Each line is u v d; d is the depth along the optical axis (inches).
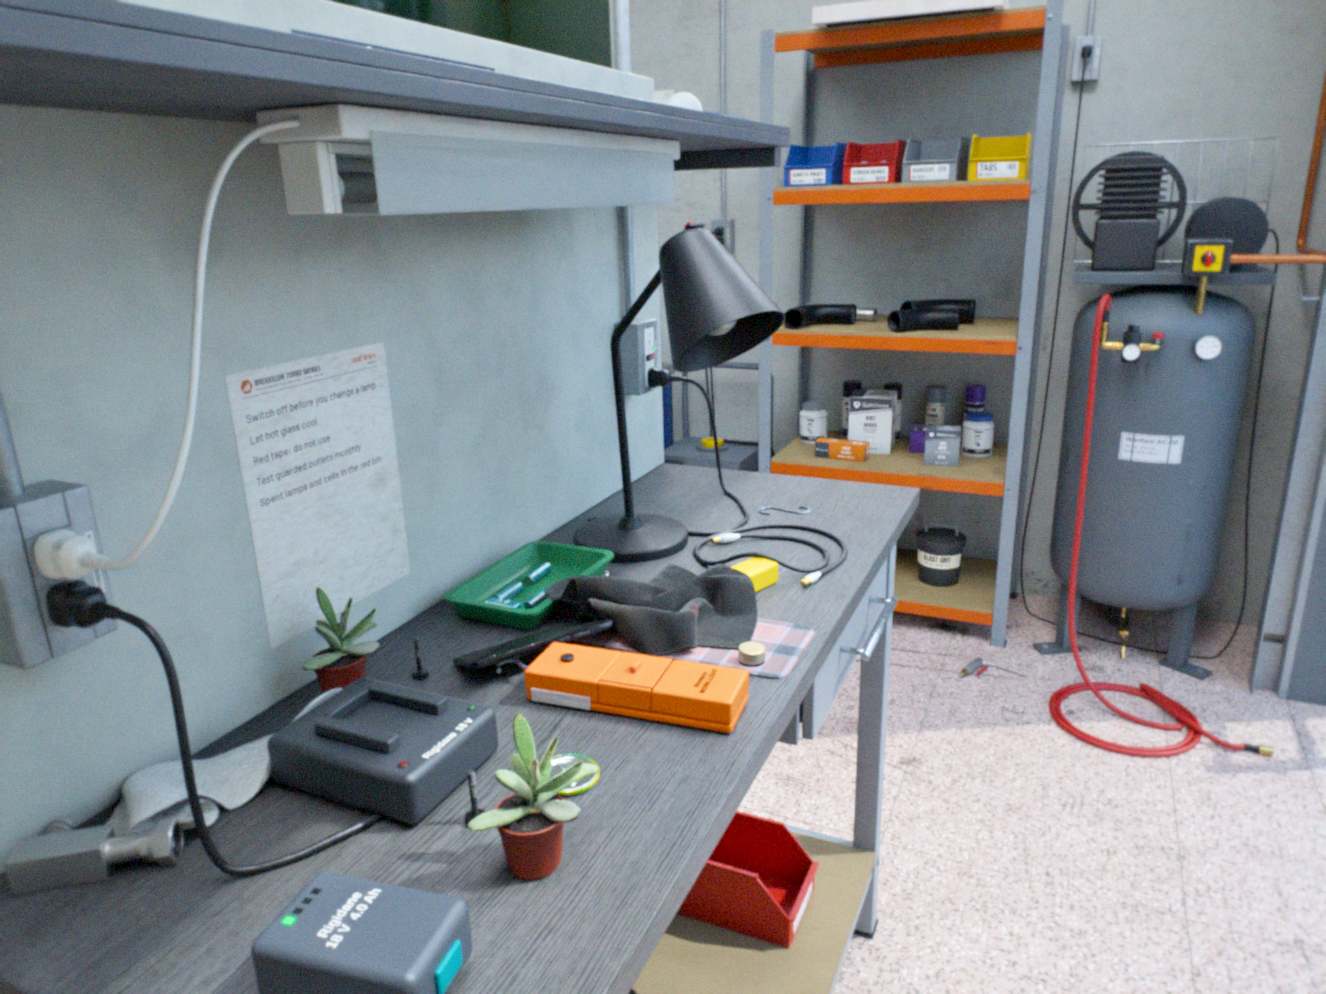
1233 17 103.01
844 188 108.09
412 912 23.02
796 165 115.57
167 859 27.99
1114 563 104.54
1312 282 106.83
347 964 21.55
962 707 102.45
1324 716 98.81
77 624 26.37
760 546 52.83
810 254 129.28
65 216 27.86
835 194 108.68
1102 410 101.78
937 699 104.20
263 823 30.14
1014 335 105.83
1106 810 84.86
